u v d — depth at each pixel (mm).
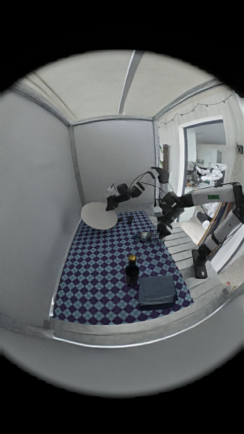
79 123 575
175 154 1353
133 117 582
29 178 292
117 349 142
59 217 564
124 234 705
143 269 461
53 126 362
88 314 285
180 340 104
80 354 82
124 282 412
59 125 426
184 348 56
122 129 683
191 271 396
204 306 233
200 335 76
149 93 461
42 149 338
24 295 184
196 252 475
